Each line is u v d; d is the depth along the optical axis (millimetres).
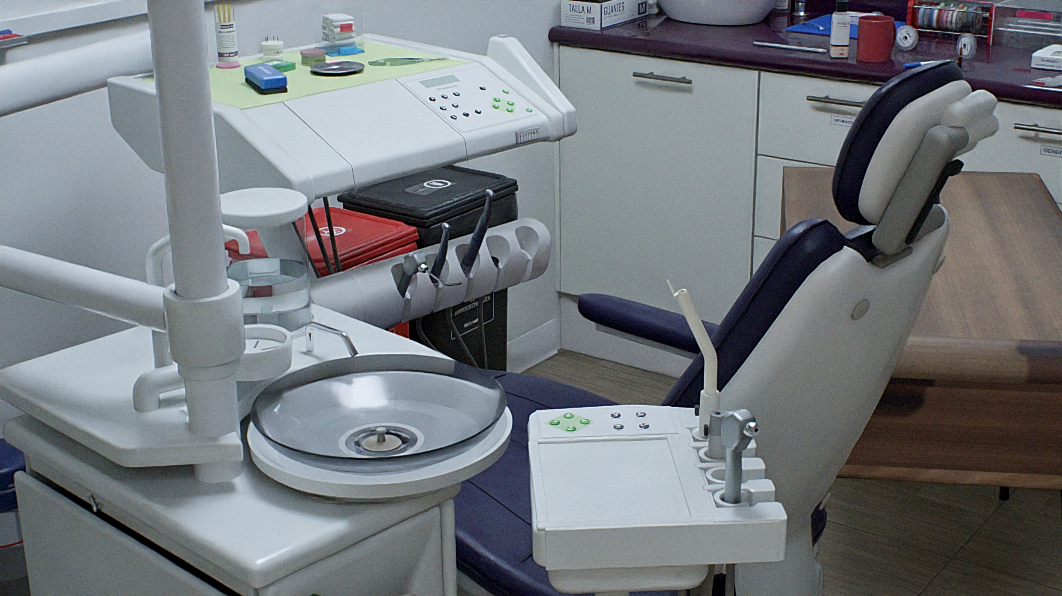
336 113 2380
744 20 4054
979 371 2384
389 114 2419
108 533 1876
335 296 2331
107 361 2034
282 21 3271
